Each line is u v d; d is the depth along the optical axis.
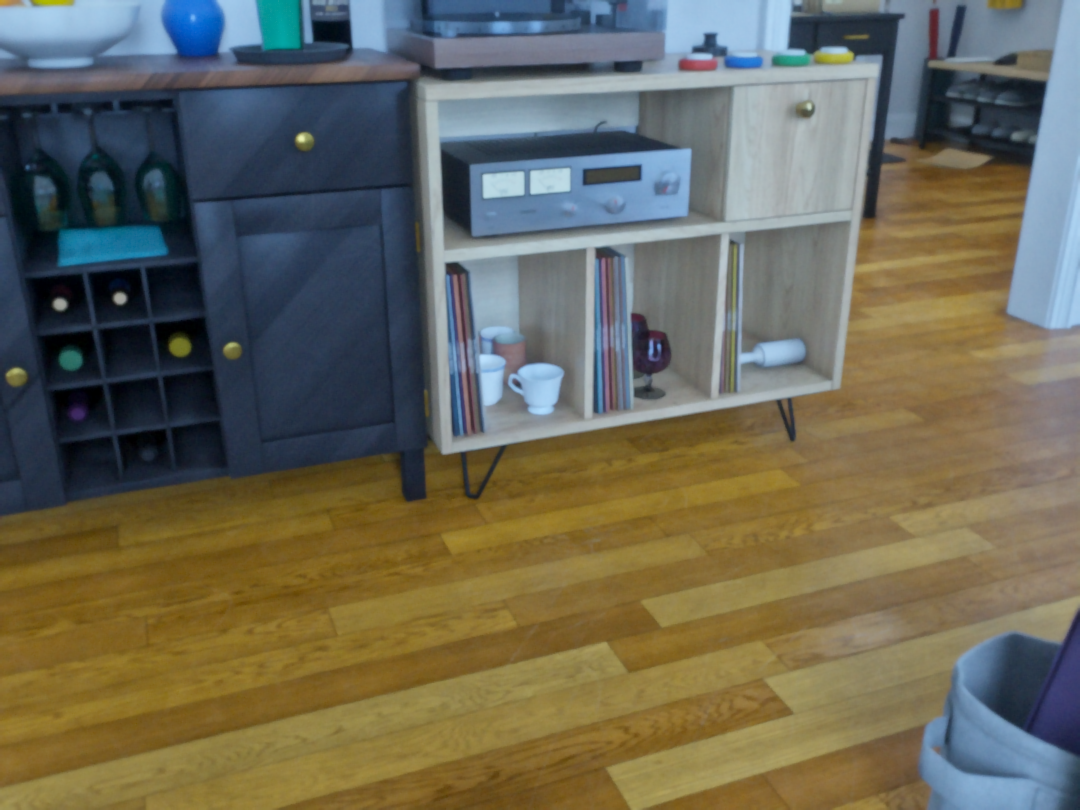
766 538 1.902
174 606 1.712
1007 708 1.178
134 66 1.663
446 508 2.012
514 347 2.146
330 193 1.739
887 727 1.434
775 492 2.066
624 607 1.701
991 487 2.081
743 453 2.230
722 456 2.217
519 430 1.984
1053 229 2.900
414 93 1.745
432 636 1.631
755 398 2.151
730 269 2.043
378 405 1.917
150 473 1.852
